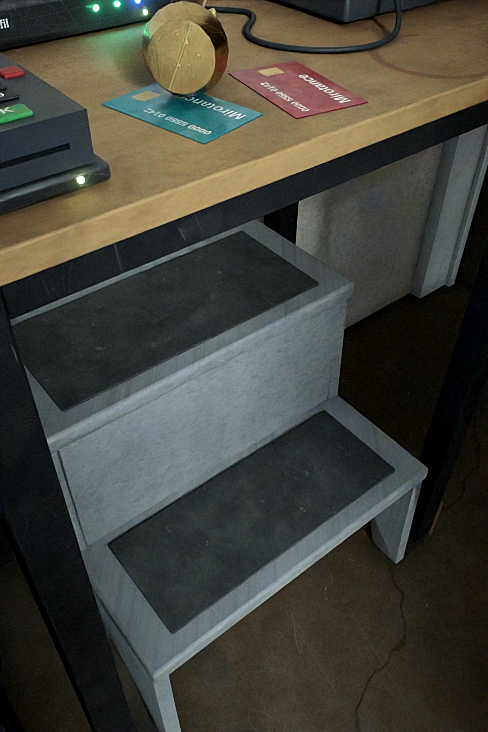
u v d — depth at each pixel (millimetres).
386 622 945
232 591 742
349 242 1259
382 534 1006
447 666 901
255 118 389
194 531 795
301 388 900
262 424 887
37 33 470
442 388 836
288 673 892
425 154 1258
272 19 536
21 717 847
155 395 701
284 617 949
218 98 412
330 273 847
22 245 289
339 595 975
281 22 530
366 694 873
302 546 785
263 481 851
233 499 830
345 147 390
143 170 340
